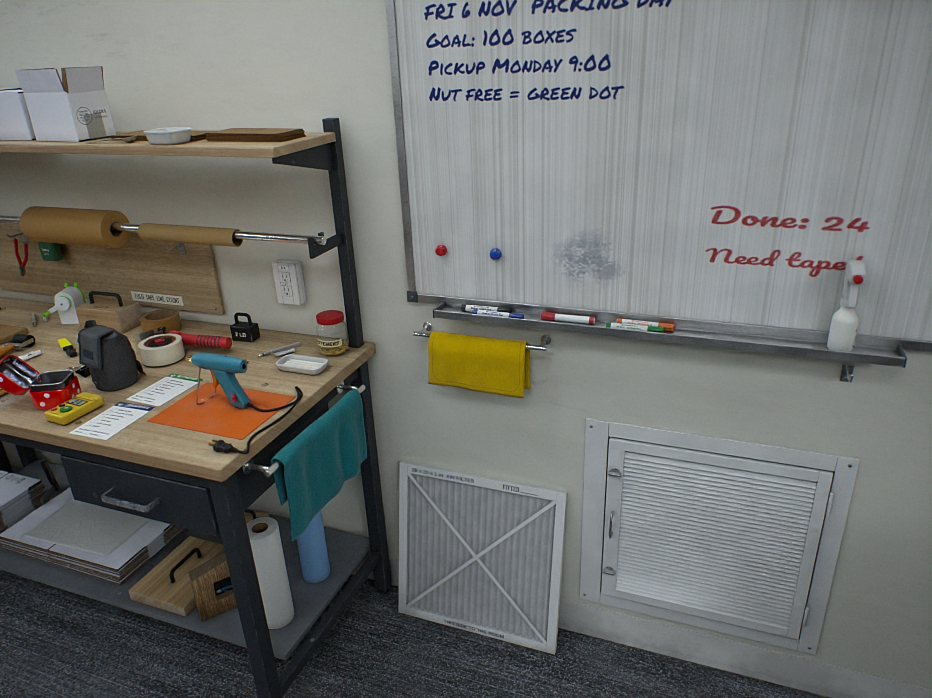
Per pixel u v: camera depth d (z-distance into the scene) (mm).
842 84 1262
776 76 1295
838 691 1797
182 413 1565
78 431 1509
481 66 1484
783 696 1815
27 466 2635
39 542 2127
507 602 1997
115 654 2034
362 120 1651
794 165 1342
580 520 1886
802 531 1649
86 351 1652
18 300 2355
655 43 1346
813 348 1398
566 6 1377
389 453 2041
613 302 1587
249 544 1499
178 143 1540
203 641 2065
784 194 1369
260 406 1580
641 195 1470
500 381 1711
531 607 1962
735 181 1392
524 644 1993
